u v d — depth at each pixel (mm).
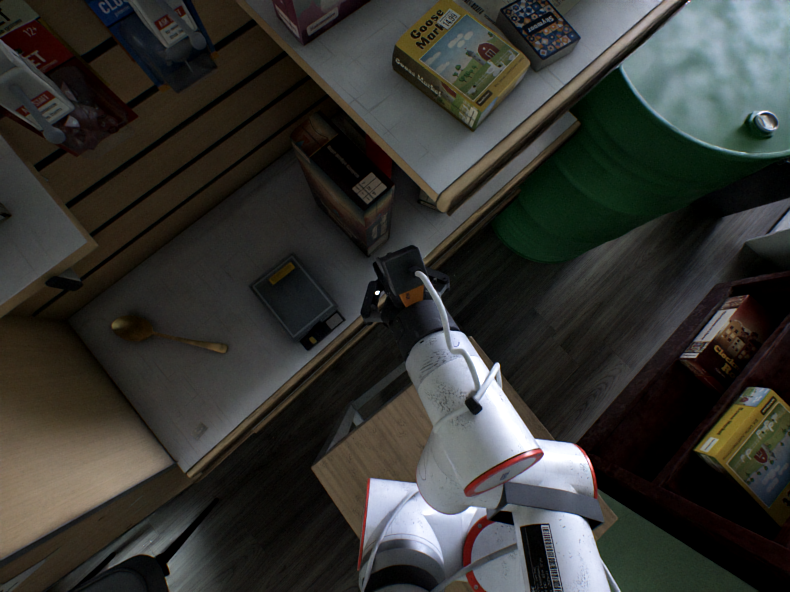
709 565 822
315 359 707
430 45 374
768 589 795
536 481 355
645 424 1369
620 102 776
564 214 1164
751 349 1358
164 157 578
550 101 407
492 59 374
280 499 1352
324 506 1354
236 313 720
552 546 315
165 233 720
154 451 639
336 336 719
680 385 1405
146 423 671
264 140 718
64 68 309
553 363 1501
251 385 693
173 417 675
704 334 1415
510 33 414
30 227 357
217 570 1297
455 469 294
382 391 1448
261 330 715
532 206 1261
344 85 401
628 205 988
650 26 439
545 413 1458
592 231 1190
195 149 611
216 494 1346
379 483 514
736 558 814
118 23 319
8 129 401
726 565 901
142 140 528
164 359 696
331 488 654
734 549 786
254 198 771
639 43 469
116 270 700
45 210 361
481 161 388
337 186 511
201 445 667
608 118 821
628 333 1541
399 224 773
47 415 517
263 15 415
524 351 1506
